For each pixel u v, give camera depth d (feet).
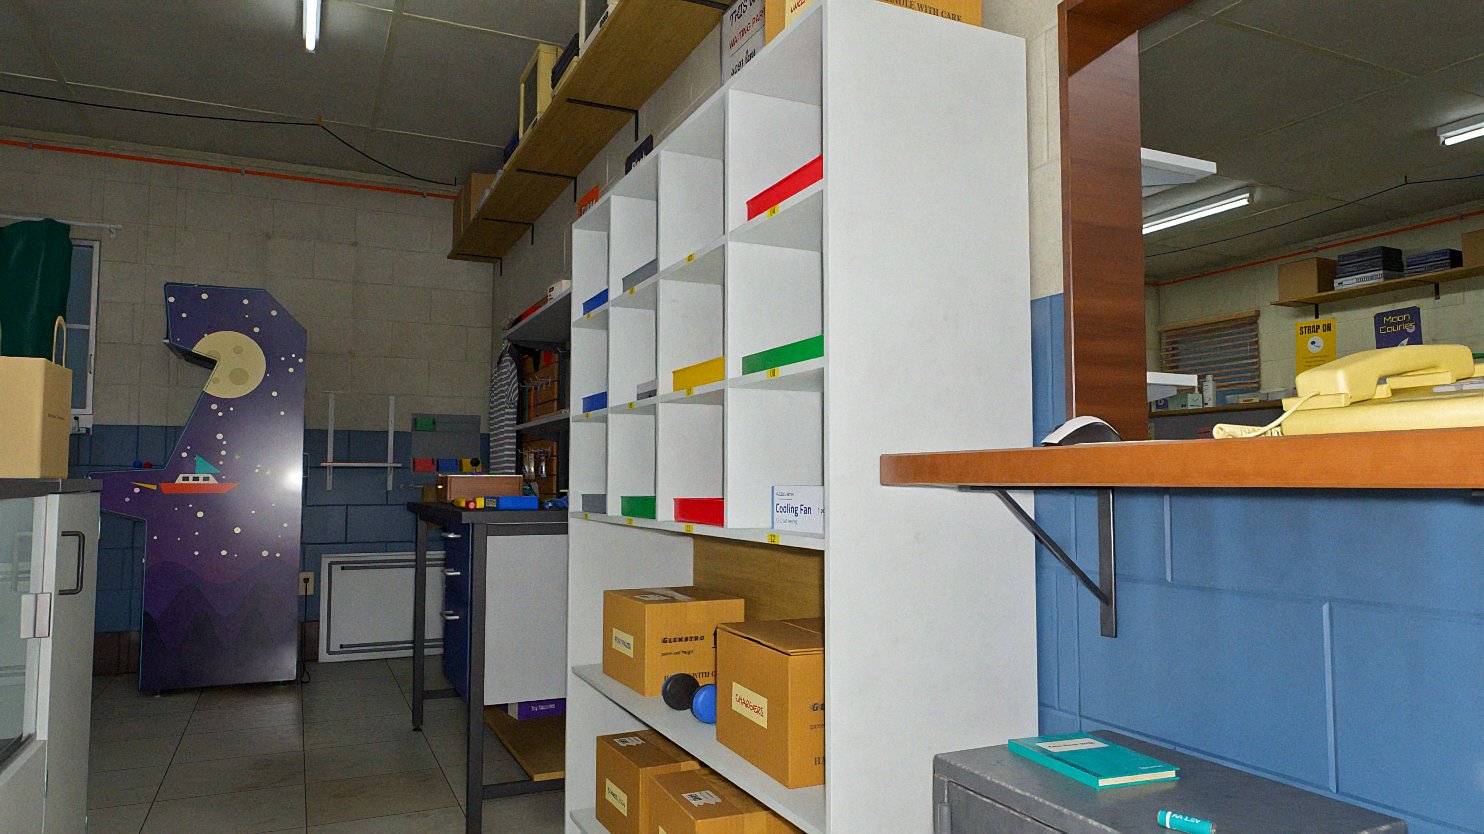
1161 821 2.937
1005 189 4.623
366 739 11.191
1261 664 3.516
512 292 16.147
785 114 5.362
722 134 5.916
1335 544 3.279
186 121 14.504
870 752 4.118
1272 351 22.269
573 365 8.054
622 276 7.155
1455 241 18.799
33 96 12.831
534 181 12.728
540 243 14.361
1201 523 3.767
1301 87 13.184
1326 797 3.225
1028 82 4.744
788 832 5.979
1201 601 3.756
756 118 5.281
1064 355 4.466
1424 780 3.000
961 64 4.553
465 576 8.287
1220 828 2.934
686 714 6.247
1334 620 3.276
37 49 12.091
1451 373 2.679
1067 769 3.457
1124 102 4.597
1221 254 22.751
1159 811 2.955
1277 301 21.240
